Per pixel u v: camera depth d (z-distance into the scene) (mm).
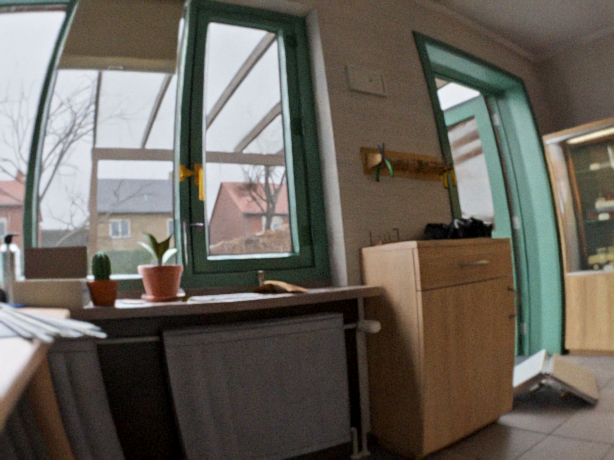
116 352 1006
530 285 2366
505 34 2280
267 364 1124
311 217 1517
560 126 2506
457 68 2171
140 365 1033
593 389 1361
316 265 1496
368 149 1535
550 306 2216
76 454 793
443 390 1182
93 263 939
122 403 980
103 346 991
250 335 1113
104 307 902
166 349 992
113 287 940
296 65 1605
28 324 462
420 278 1187
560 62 2392
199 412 998
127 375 1007
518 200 2443
